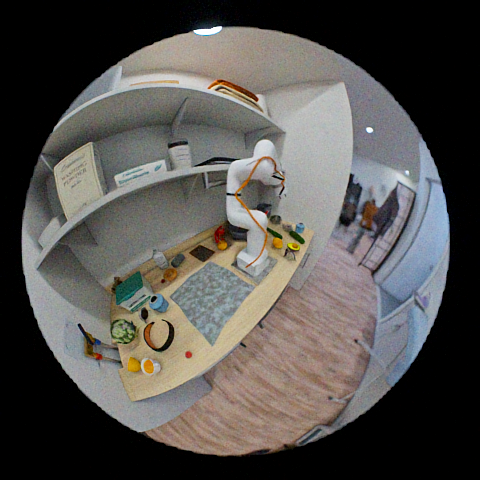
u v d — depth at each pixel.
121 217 0.350
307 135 0.436
